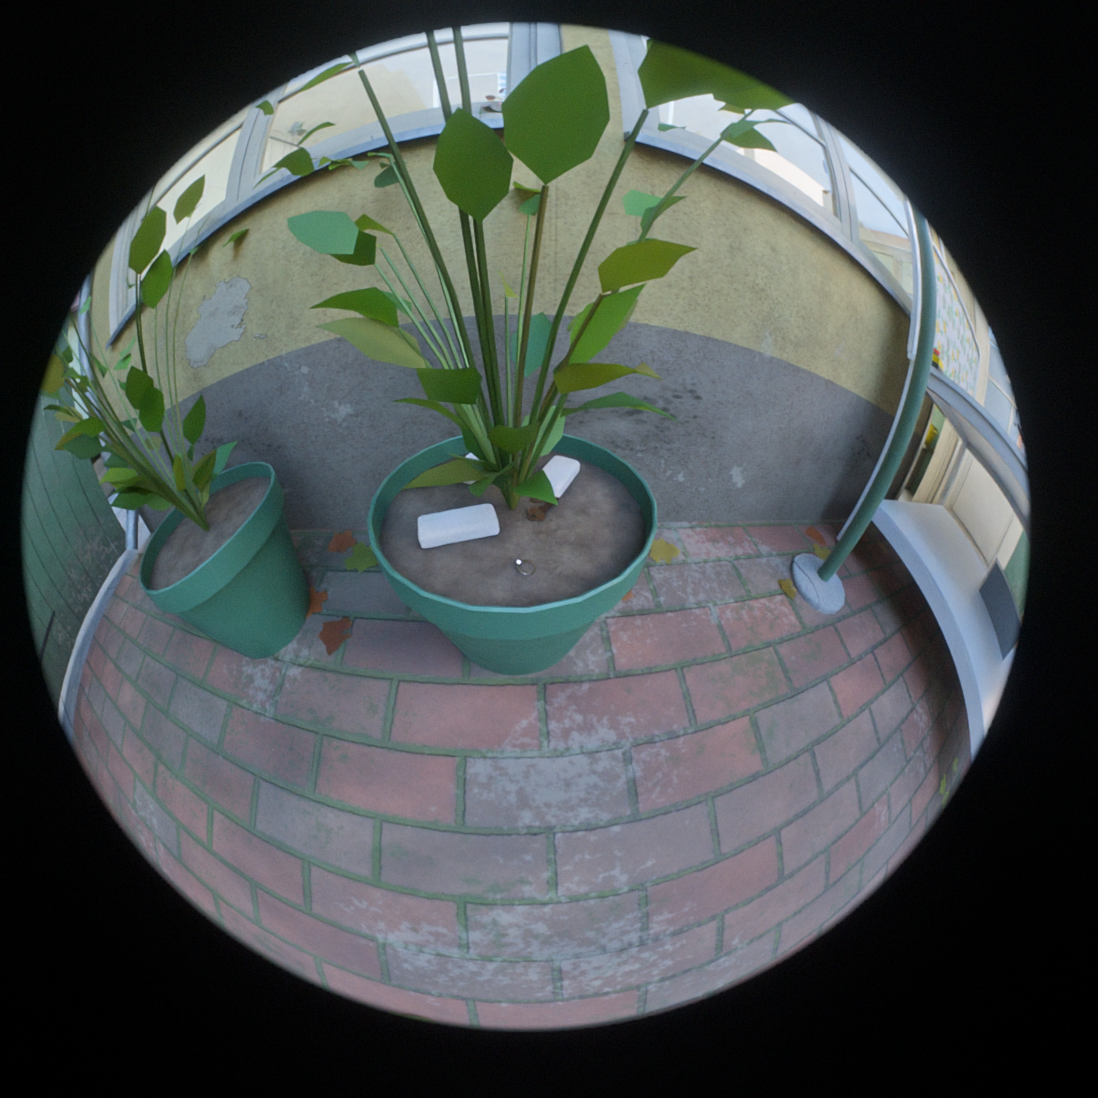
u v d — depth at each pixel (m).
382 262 0.384
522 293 0.327
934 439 0.809
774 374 0.523
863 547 0.719
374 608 0.605
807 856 0.138
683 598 0.626
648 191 0.297
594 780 0.366
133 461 0.191
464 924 0.167
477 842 0.289
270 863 0.157
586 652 0.542
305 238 0.151
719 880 0.182
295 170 0.107
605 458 0.498
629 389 0.577
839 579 0.598
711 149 0.089
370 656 0.521
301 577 0.565
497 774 0.377
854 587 0.592
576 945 0.133
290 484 0.684
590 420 0.624
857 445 0.620
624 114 0.174
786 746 0.341
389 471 0.685
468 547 0.374
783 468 0.698
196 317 0.325
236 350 0.425
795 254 0.310
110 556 0.497
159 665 0.364
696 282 0.415
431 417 0.606
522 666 0.448
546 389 0.578
